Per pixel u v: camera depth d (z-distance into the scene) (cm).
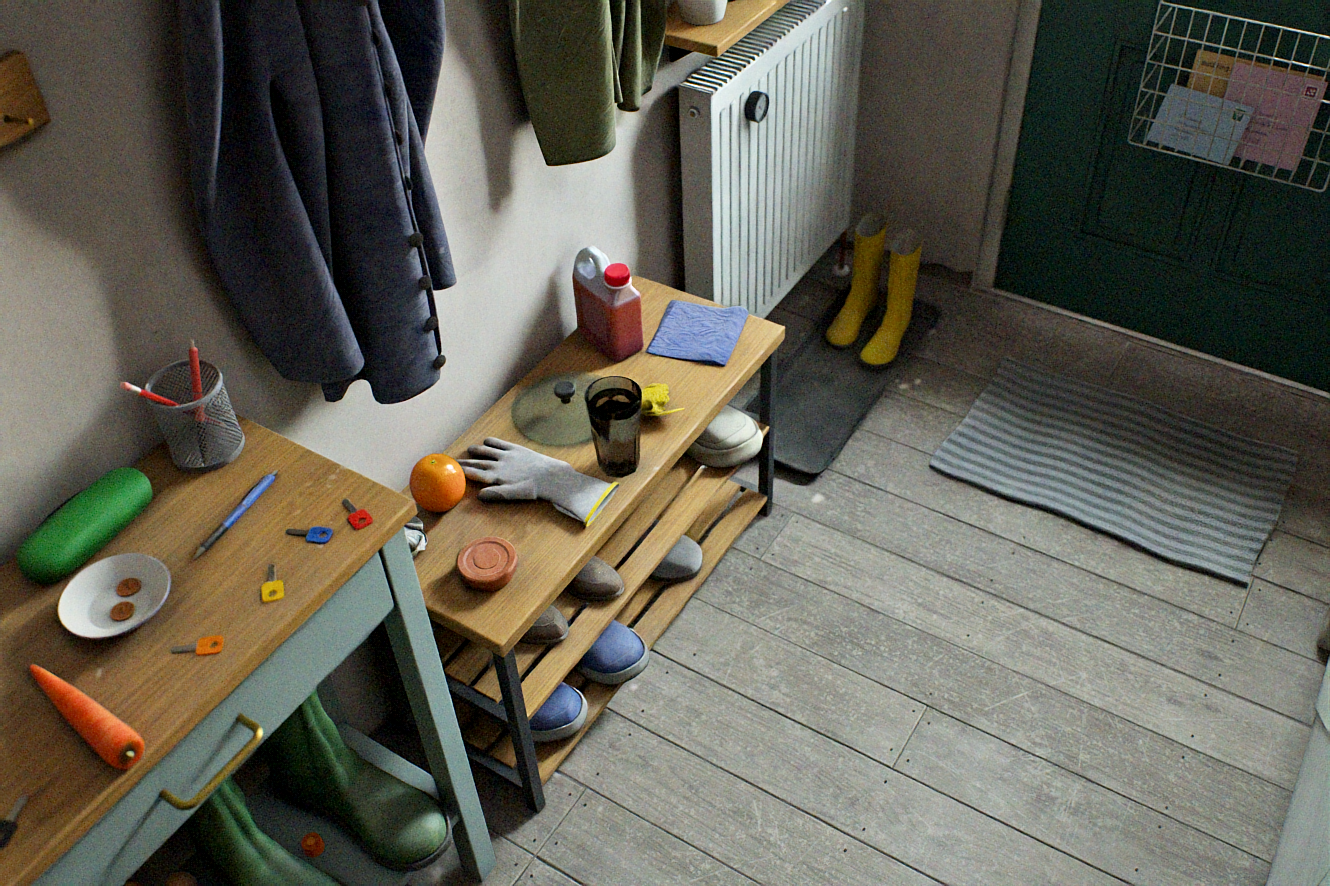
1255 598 214.9
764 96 213.8
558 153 176.6
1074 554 224.3
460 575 164.3
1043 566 222.6
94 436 130.8
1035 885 177.8
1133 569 221.0
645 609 219.3
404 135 138.2
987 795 189.1
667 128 213.0
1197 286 255.2
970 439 246.8
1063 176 257.2
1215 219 244.1
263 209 132.1
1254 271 247.3
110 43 116.0
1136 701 200.4
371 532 126.3
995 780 190.9
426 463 172.5
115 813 109.0
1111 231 260.1
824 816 187.7
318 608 124.5
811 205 254.1
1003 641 210.6
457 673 181.2
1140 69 234.9
